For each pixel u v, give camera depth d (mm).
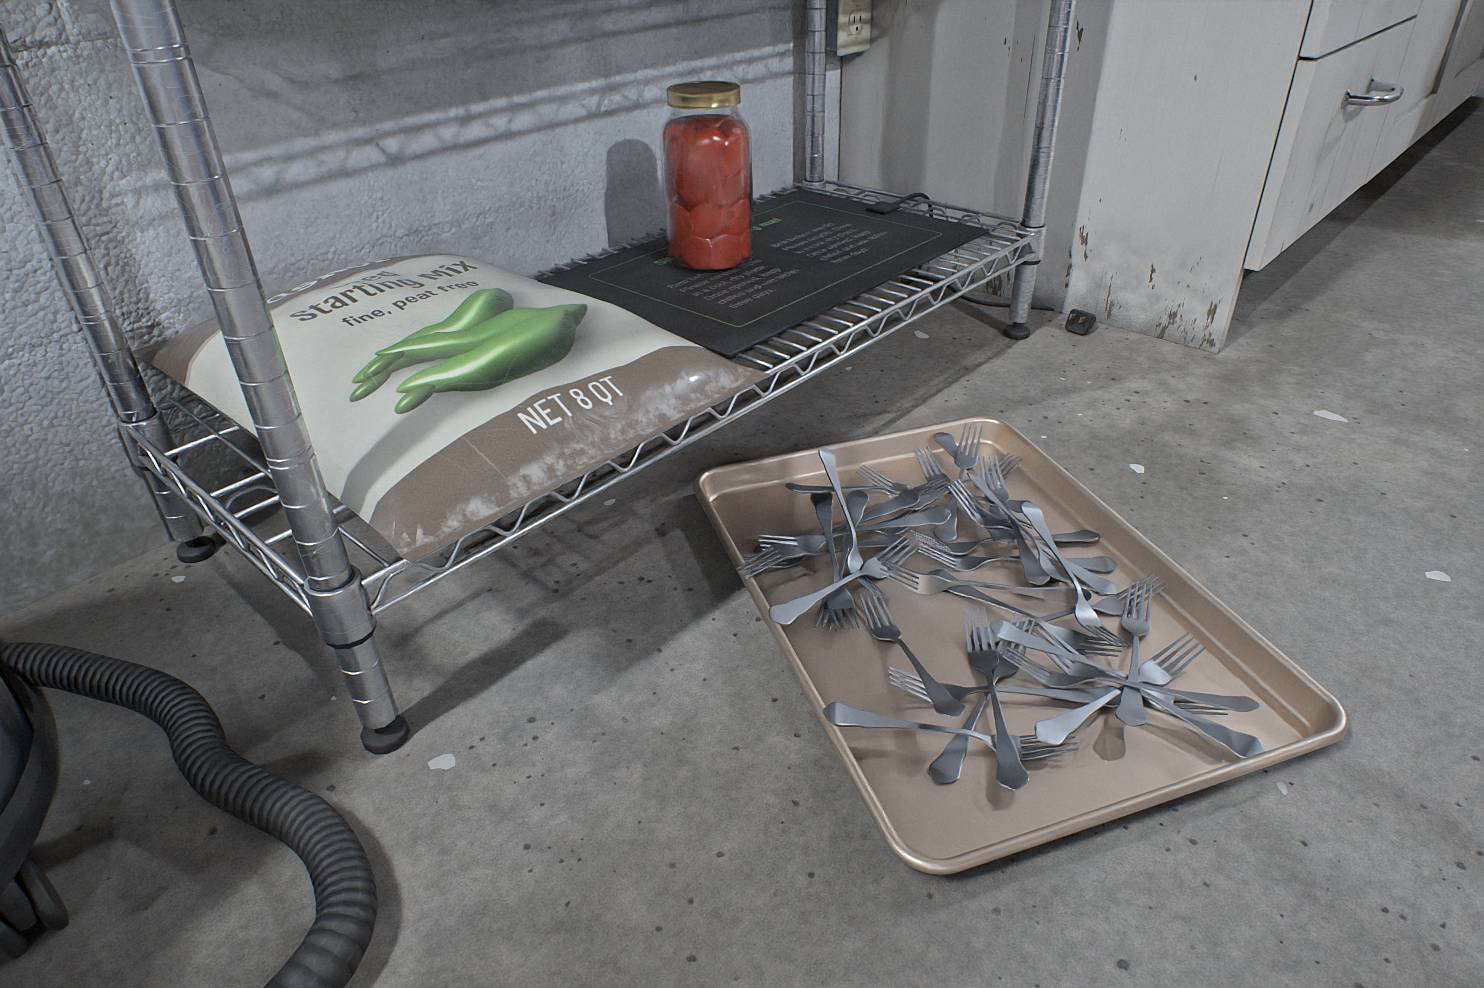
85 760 628
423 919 525
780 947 506
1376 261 1362
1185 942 500
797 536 795
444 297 700
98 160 696
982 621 722
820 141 1240
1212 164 1024
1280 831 557
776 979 491
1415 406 991
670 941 511
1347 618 713
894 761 610
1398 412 981
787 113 1248
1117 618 720
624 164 1074
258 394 479
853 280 941
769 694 665
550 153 994
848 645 704
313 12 771
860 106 1295
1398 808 567
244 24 736
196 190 422
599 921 522
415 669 695
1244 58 959
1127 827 563
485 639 721
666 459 939
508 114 941
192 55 717
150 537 824
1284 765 598
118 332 706
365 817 584
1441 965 483
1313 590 742
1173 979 484
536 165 987
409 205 897
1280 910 514
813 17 1155
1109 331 1172
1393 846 545
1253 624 711
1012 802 580
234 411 653
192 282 778
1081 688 652
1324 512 832
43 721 545
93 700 675
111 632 739
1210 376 1061
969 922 515
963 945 504
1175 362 1094
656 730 639
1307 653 683
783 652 667
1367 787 581
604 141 1041
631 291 931
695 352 682
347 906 496
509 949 509
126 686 647
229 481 860
